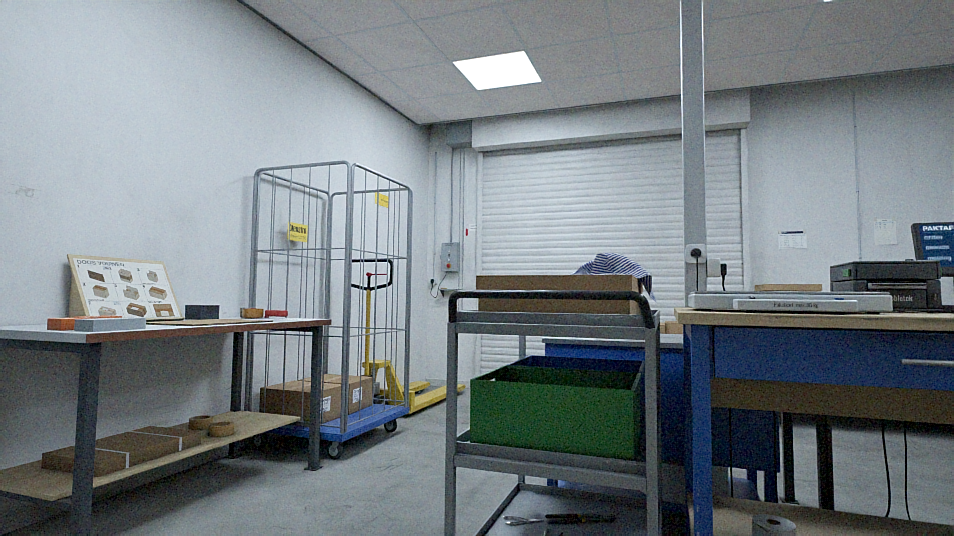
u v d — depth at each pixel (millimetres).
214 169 2985
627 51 3746
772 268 4503
